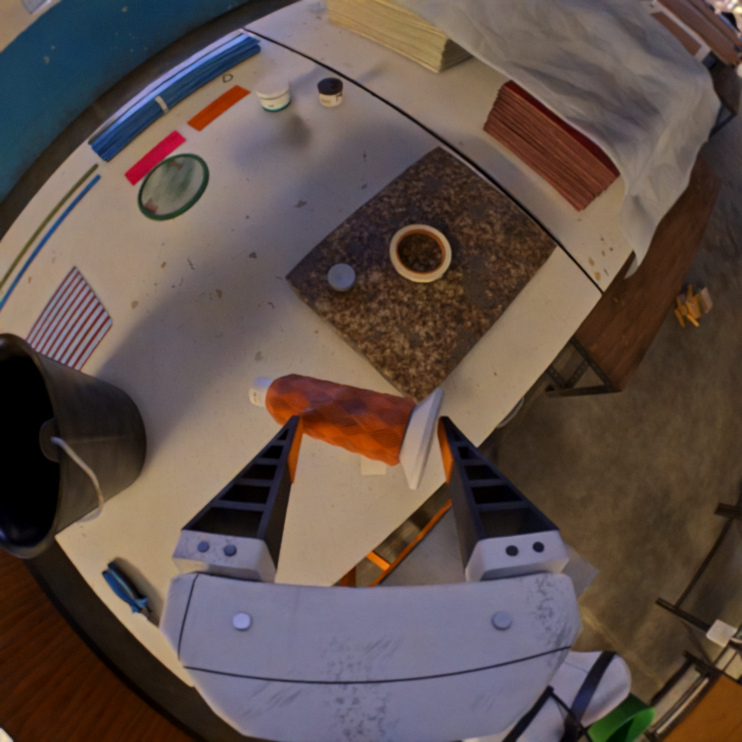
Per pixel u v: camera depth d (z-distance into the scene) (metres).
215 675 0.064
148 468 0.552
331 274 0.536
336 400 0.183
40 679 0.659
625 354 0.911
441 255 0.560
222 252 0.597
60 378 0.350
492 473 0.143
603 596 1.265
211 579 0.091
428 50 0.609
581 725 0.230
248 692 0.062
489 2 0.457
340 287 0.534
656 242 0.962
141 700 1.037
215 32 1.563
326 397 0.185
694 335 1.418
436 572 0.636
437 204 0.570
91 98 1.451
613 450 1.341
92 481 0.337
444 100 0.651
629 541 1.297
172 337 0.578
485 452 1.327
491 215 0.571
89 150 0.621
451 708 0.059
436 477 0.567
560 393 1.245
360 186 0.618
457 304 0.552
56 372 0.349
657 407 1.369
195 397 0.569
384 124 0.637
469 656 0.072
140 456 0.530
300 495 0.558
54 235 0.594
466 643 0.075
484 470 0.149
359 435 0.177
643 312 0.929
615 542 1.296
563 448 1.336
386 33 0.626
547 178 0.621
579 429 1.346
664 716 1.044
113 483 0.442
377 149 0.629
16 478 0.387
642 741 1.011
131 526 0.538
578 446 1.339
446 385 0.583
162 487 0.550
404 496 0.562
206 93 0.642
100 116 1.470
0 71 0.680
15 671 0.571
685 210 0.991
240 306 0.587
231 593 0.087
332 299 0.547
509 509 0.123
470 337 0.547
